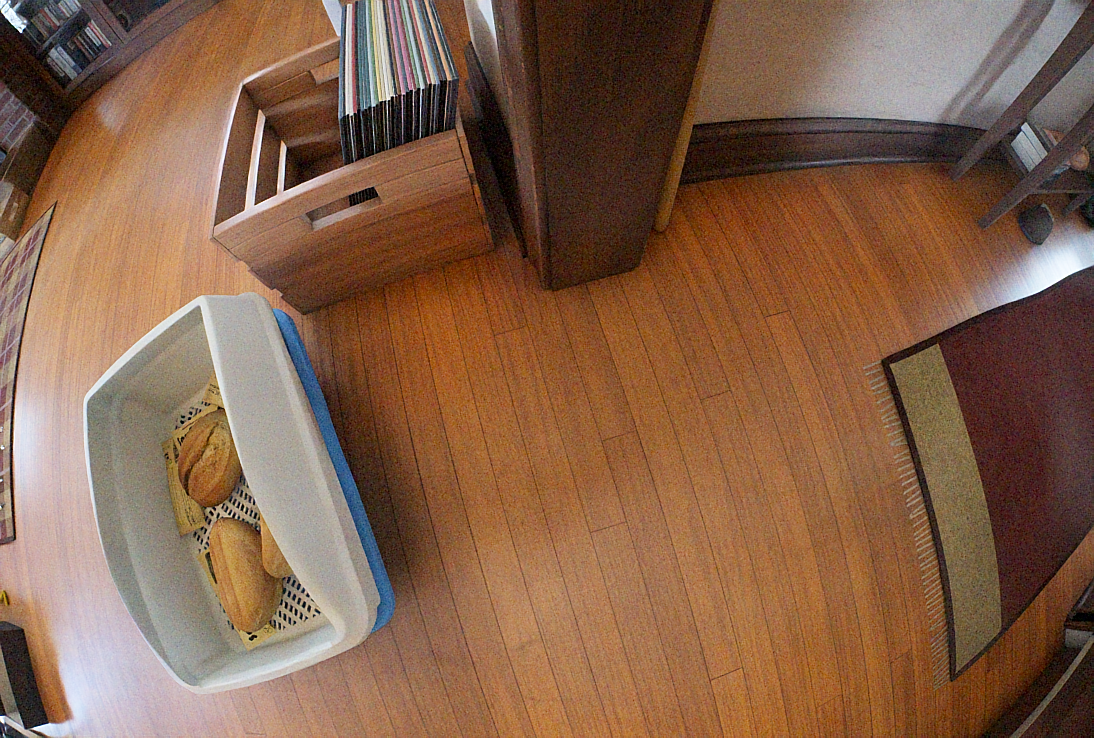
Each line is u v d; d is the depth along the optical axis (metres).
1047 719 0.271
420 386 0.623
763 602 0.528
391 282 0.663
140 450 0.503
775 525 0.553
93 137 0.947
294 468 0.414
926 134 0.616
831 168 0.696
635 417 0.599
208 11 1.105
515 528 0.571
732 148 0.625
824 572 0.531
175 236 0.736
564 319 0.637
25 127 0.844
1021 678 0.420
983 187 0.692
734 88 0.510
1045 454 0.527
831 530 0.545
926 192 0.684
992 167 0.713
